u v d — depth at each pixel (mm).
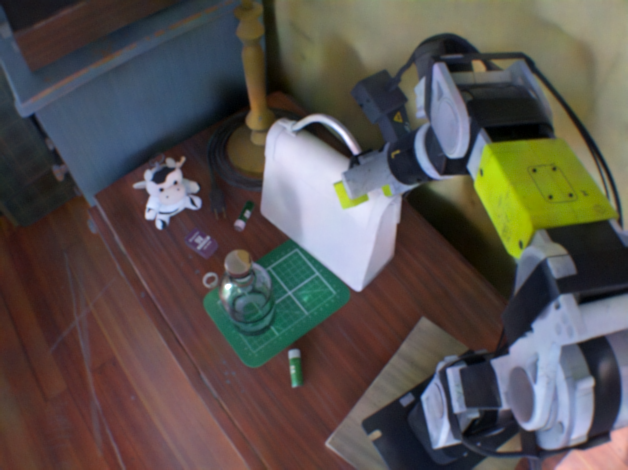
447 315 669
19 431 1268
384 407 585
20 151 1414
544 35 472
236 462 1247
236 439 606
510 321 291
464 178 733
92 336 1436
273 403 609
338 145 834
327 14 784
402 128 488
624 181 483
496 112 324
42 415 1298
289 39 935
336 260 682
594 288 230
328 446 576
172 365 1391
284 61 1004
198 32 770
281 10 895
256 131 773
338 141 869
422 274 703
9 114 1298
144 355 1406
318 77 929
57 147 741
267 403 609
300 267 709
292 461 570
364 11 702
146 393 1345
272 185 695
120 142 828
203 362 638
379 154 503
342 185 479
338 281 697
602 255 240
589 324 221
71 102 702
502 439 557
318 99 978
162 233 745
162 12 737
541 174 290
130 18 690
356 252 641
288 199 685
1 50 713
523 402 278
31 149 1439
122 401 1331
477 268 833
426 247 727
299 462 569
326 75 901
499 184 298
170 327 703
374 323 665
